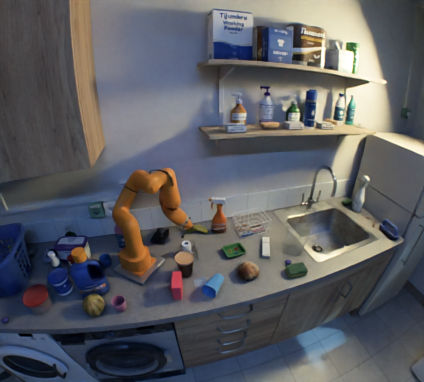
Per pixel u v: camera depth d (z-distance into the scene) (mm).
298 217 1456
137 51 909
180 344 1040
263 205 1485
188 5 857
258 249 1183
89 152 781
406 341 1271
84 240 1068
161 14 852
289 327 1275
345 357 1298
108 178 1156
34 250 1111
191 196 1334
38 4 483
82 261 808
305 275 997
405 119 1505
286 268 1024
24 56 549
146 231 1330
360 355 1283
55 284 832
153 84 1000
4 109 603
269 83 1129
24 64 561
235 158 1290
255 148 1292
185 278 1018
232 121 1107
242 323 1073
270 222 1393
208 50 941
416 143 1220
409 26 1108
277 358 1382
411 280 1685
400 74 1288
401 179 1168
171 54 953
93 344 893
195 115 1122
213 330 1037
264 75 1102
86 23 719
